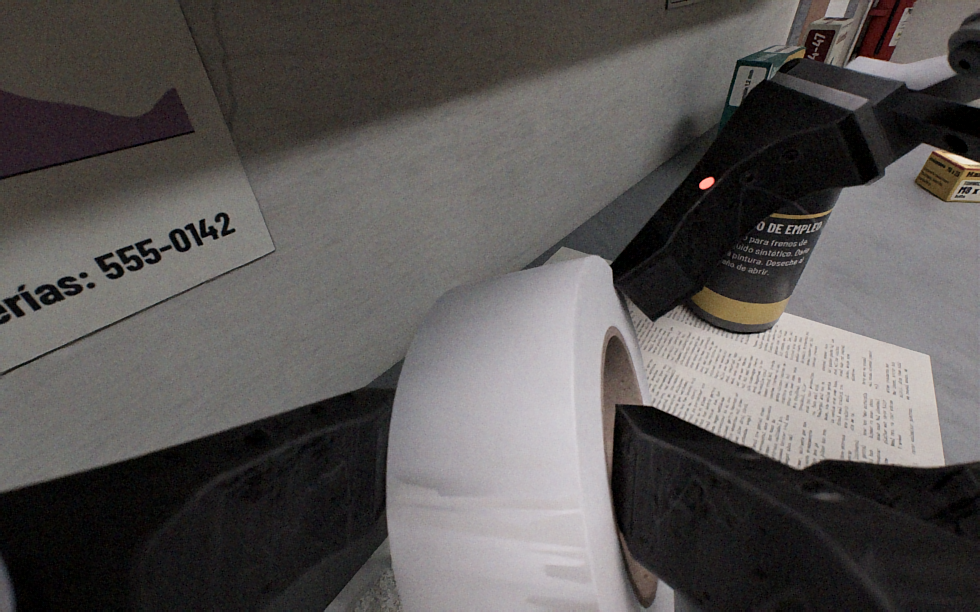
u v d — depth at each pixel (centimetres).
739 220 14.4
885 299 36.5
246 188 20.0
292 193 22.0
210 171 18.6
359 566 21.5
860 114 11.6
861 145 12.0
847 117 11.5
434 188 29.6
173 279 19.0
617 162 51.6
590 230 48.0
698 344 33.0
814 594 5.2
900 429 26.4
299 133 21.2
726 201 13.9
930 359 31.0
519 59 31.5
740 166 13.4
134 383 19.5
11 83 13.5
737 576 6.4
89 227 16.2
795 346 32.4
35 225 15.1
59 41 13.9
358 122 23.4
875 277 39.0
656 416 9.4
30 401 16.9
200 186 18.5
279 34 18.9
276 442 6.9
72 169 15.3
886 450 25.4
